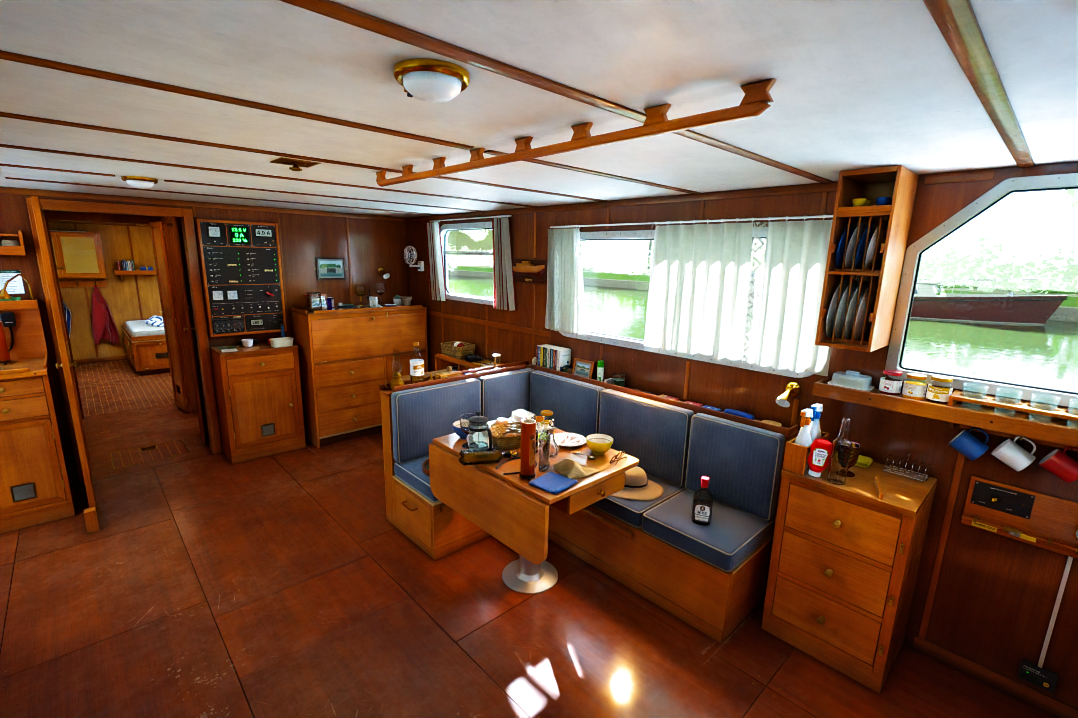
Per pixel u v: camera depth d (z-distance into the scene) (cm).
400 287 500.7
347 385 436.9
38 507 300.7
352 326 430.8
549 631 225.0
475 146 164.3
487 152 170.5
